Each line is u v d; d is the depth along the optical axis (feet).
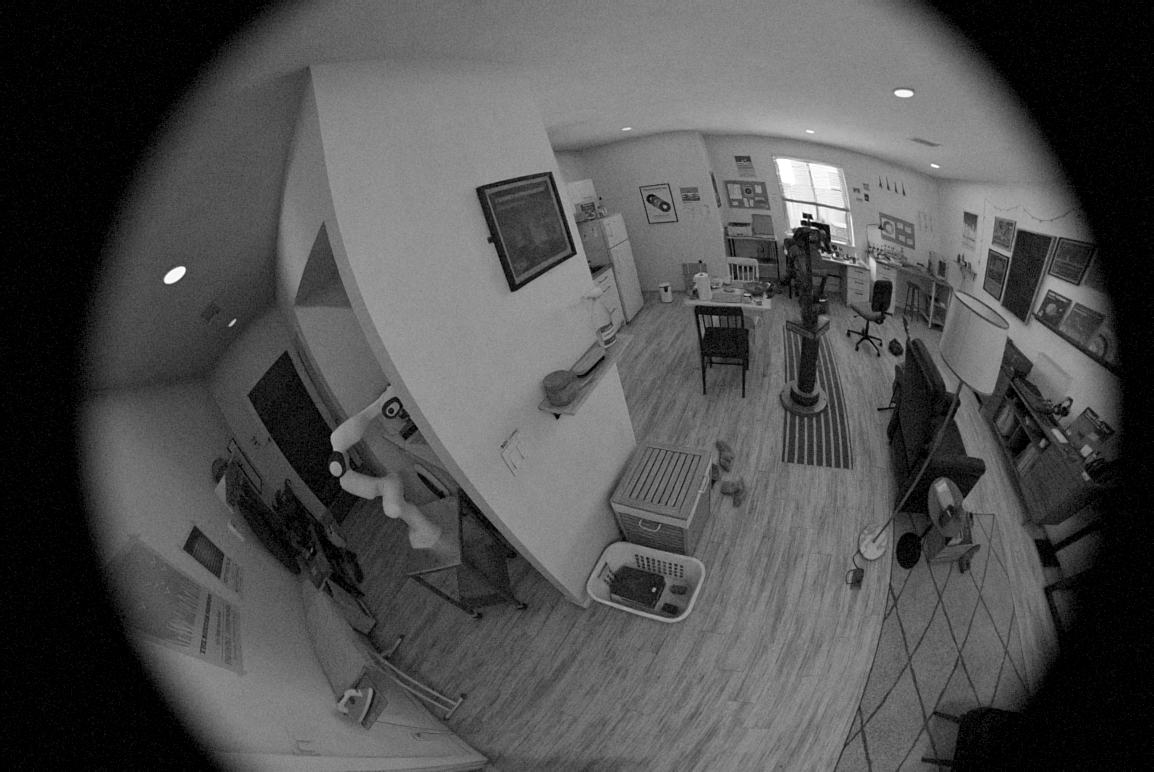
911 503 3.802
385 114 1.149
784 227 12.502
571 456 4.552
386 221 1.777
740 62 1.921
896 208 6.934
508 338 3.283
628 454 6.174
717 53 1.770
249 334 5.357
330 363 5.303
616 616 5.285
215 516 1.718
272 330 6.531
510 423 3.471
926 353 3.297
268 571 2.752
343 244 1.509
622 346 4.394
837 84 1.420
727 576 5.312
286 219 1.868
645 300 16.280
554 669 4.503
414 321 2.299
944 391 2.625
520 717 3.517
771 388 8.996
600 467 5.302
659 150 11.150
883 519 4.507
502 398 3.327
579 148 11.832
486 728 3.188
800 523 5.566
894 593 2.997
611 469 5.648
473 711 3.559
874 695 1.467
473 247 2.655
